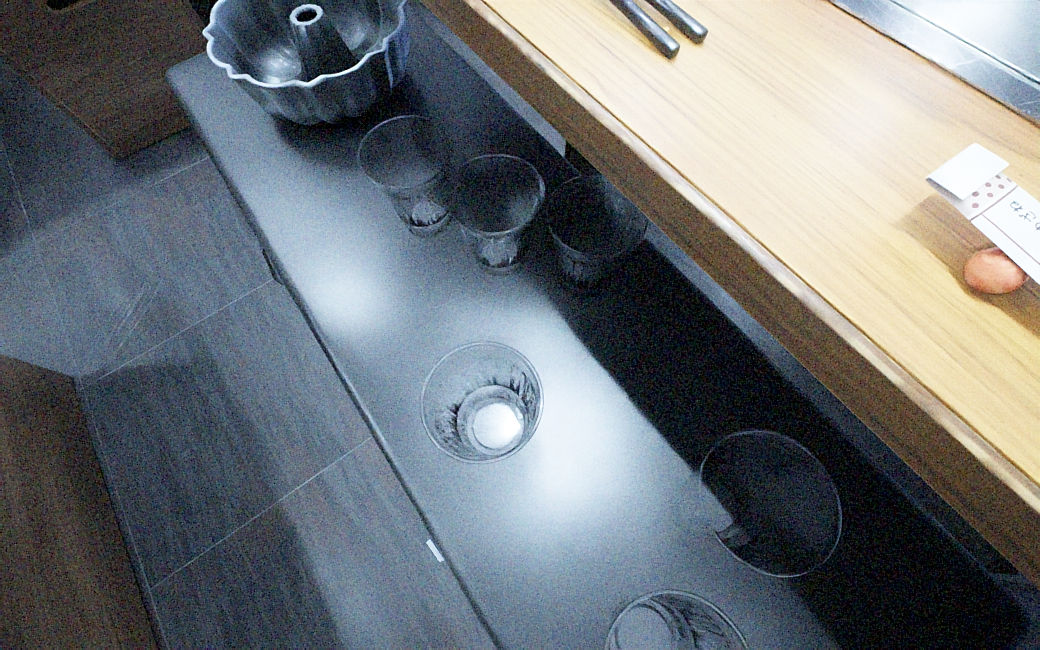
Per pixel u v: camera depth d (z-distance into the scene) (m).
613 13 0.306
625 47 0.292
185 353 0.978
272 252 0.567
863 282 0.219
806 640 0.385
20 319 1.025
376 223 0.574
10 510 0.680
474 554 0.422
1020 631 0.385
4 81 1.355
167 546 0.825
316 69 0.630
